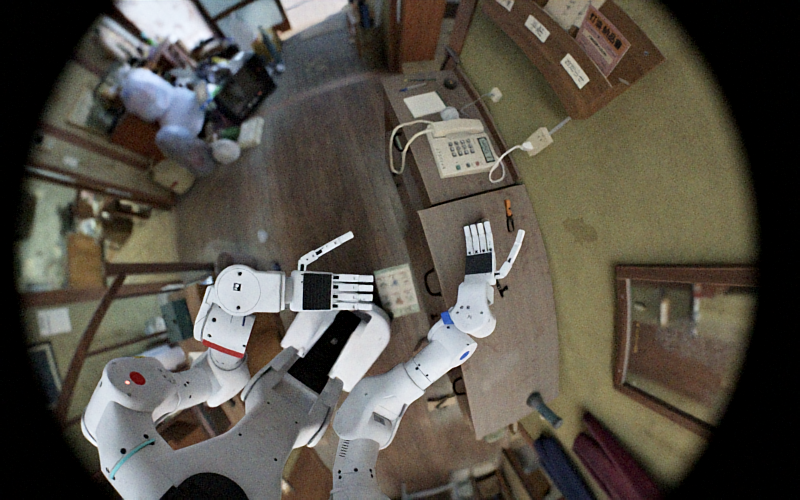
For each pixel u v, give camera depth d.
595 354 0.368
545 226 0.535
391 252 1.354
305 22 1.477
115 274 0.398
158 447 0.076
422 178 0.602
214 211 1.387
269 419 0.257
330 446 1.297
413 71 1.412
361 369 0.955
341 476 0.209
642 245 0.214
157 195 1.175
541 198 0.515
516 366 0.535
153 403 0.117
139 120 0.651
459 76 0.597
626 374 0.238
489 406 0.530
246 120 1.324
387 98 0.631
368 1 0.965
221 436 0.161
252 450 0.175
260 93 1.321
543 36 0.194
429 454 1.283
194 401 0.235
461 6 0.352
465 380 0.537
